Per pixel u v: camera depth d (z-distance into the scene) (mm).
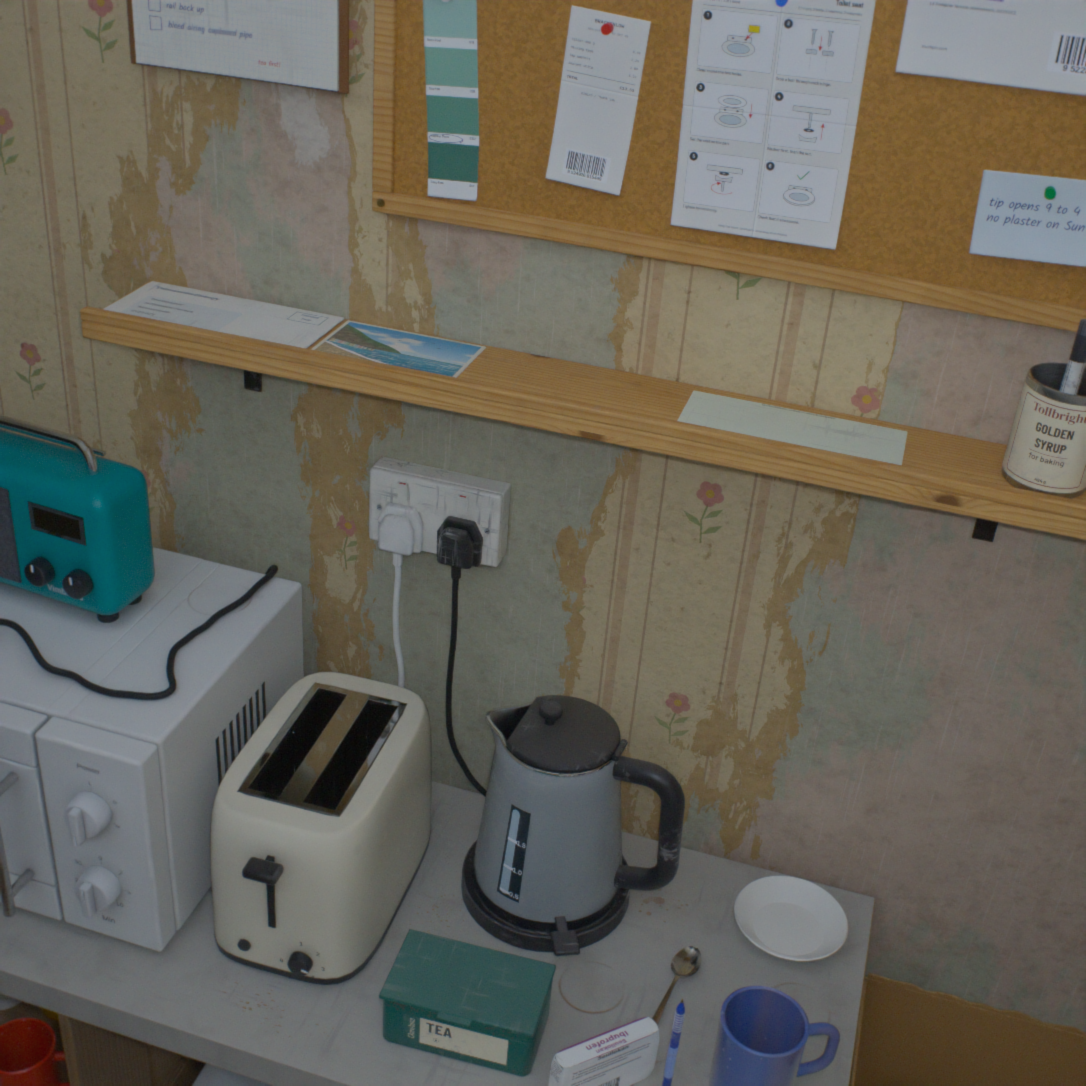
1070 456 1139
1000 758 1417
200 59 1290
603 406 1229
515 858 1375
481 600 1519
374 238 1346
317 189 1339
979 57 1091
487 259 1321
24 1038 1617
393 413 1437
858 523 1337
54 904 1361
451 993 1264
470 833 1551
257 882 1290
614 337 1320
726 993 1376
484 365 1319
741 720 1492
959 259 1176
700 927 1452
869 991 1612
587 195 1249
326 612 1595
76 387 1546
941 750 1433
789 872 1574
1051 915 1493
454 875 1492
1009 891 1494
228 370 1473
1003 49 1084
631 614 1468
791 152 1175
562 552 1457
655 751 1548
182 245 1415
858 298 1231
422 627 1562
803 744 1482
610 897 1430
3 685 1300
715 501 1373
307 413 1469
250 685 1418
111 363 1516
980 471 1199
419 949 1308
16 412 1591
